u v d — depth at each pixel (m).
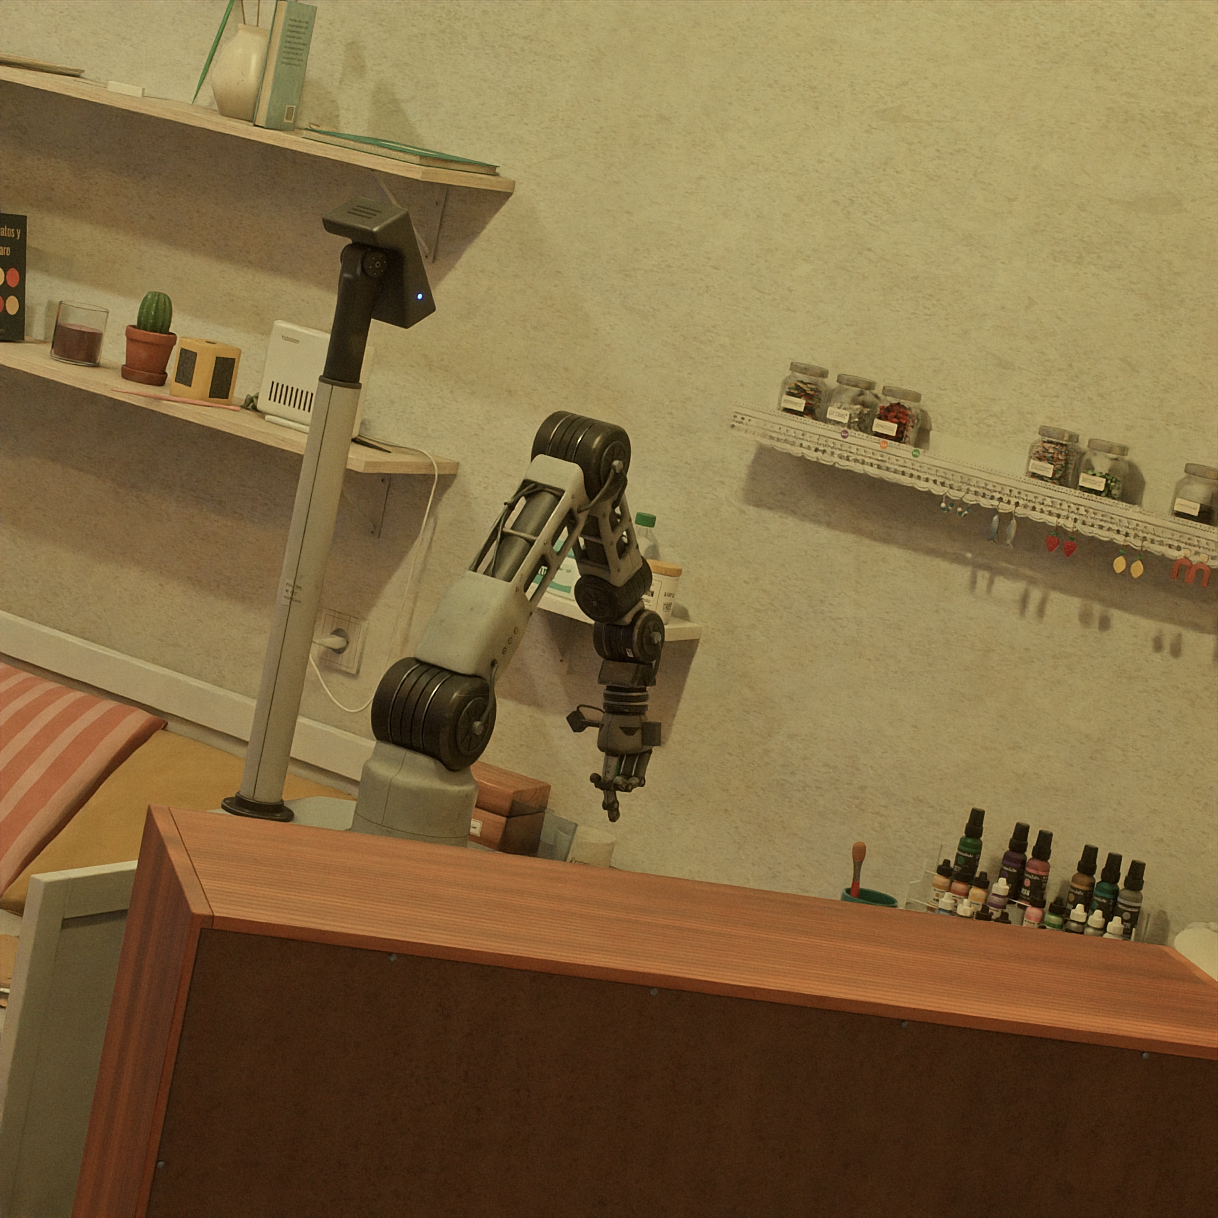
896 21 4.666
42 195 5.510
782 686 4.794
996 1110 2.582
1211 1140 2.632
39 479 5.531
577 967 2.475
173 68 5.355
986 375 4.609
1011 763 4.606
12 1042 4.433
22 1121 4.485
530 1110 2.491
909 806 4.691
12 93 5.538
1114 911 4.453
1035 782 4.587
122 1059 2.603
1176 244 4.455
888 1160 2.569
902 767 4.695
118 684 5.388
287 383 5.073
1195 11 4.431
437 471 5.013
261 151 5.266
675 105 4.861
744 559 4.821
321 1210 2.469
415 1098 2.468
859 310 4.710
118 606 5.449
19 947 4.421
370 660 5.182
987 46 4.593
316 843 2.664
